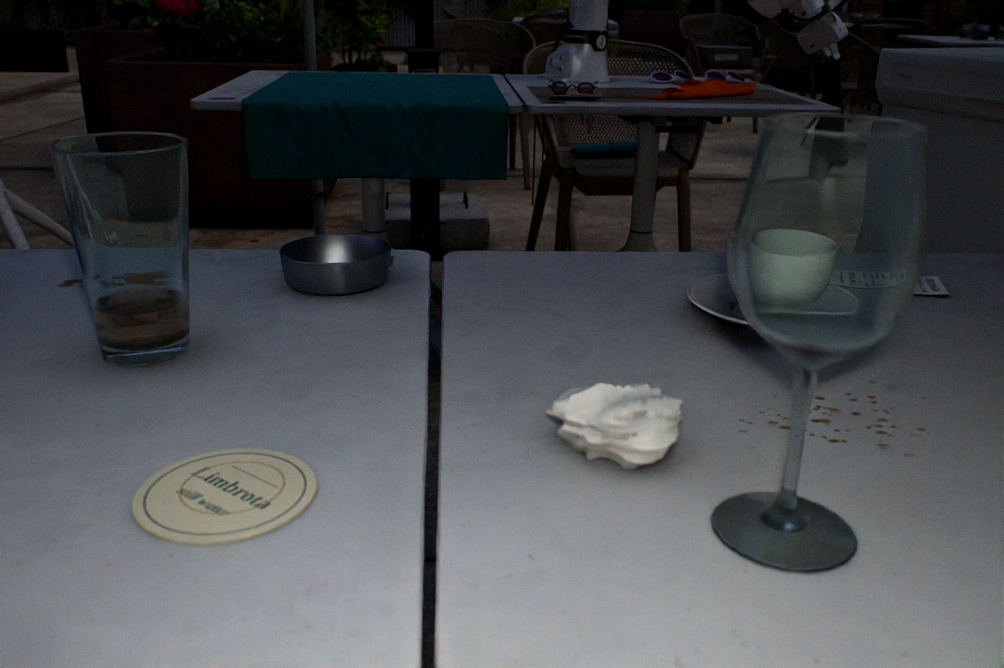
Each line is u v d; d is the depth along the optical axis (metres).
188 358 0.651
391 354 0.666
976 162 1.981
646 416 0.516
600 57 2.562
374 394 0.601
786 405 0.599
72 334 0.690
